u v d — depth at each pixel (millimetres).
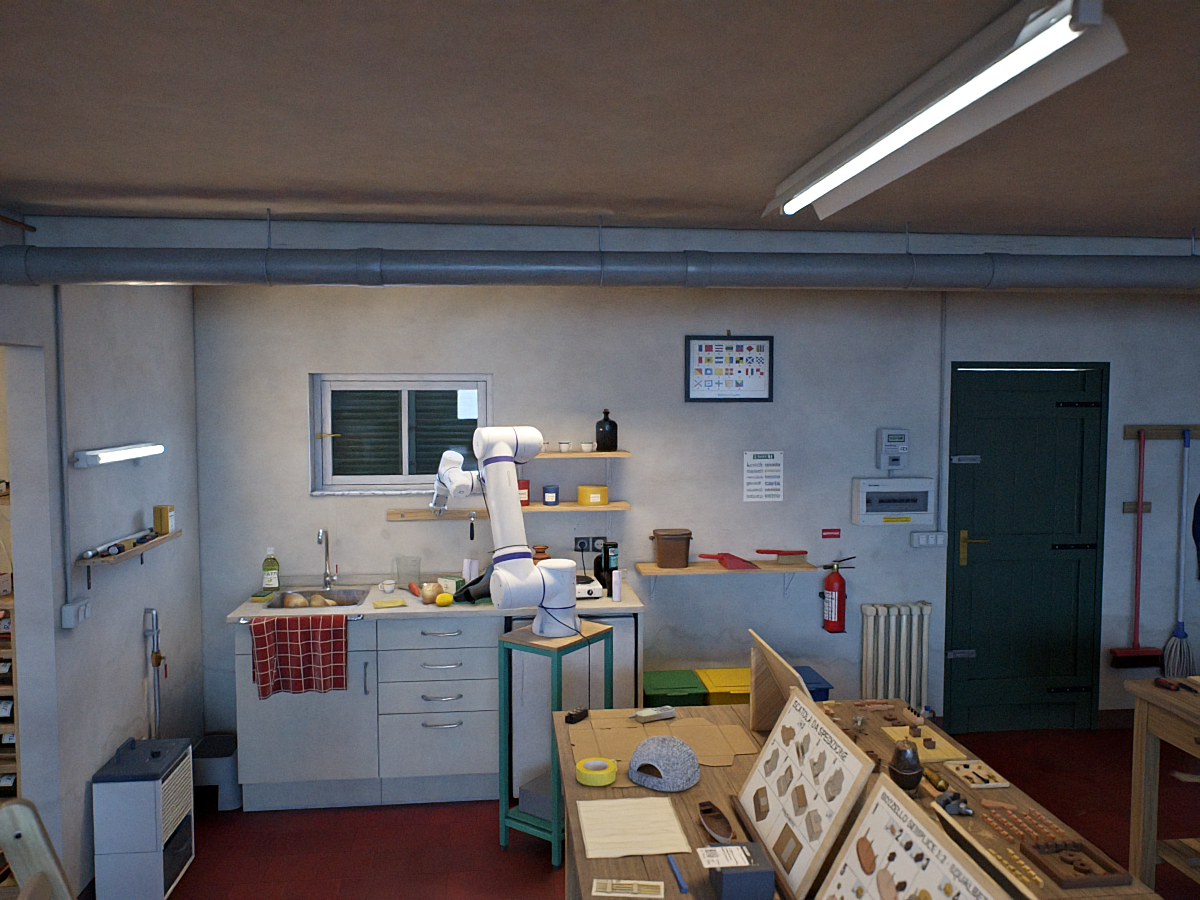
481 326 4406
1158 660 4823
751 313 4546
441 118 1787
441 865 3476
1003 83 1439
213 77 1556
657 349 4506
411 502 4421
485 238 2892
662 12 1291
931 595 4738
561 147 1997
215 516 4325
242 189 2405
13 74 1541
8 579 3076
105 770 3174
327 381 4463
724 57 1464
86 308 3161
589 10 1285
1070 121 1807
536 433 3736
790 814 1976
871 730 2758
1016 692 4824
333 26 1340
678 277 2751
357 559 4409
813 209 2666
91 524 3189
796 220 2835
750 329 4550
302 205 2609
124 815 3152
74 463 3058
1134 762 3235
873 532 4683
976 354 4686
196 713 4267
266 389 4315
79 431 3102
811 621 4676
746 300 4539
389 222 2863
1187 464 4780
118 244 2775
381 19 1315
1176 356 4806
